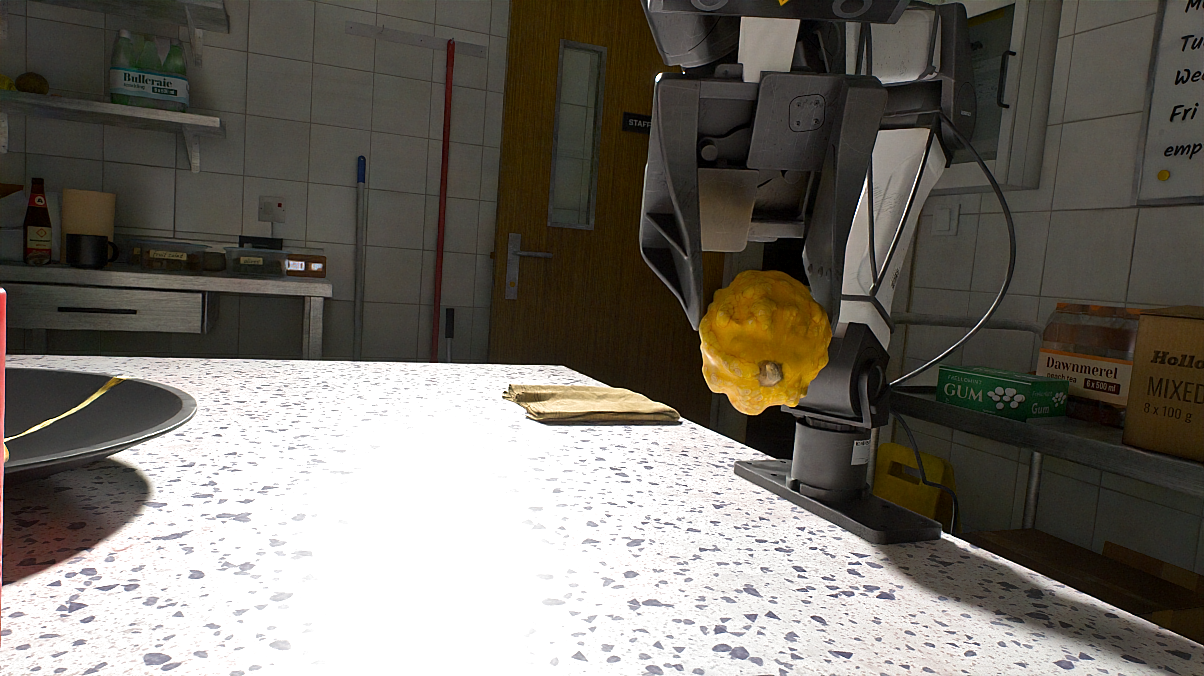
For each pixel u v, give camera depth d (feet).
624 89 9.486
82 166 7.940
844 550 1.814
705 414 10.425
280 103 8.572
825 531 1.942
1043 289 6.009
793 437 14.005
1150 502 5.230
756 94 1.288
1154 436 3.685
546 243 9.361
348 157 8.908
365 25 8.794
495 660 1.200
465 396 3.413
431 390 3.497
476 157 9.470
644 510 2.000
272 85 8.521
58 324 6.366
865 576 1.662
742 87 1.280
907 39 2.049
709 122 1.359
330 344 9.072
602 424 3.037
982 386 4.346
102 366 3.470
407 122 9.112
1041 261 6.033
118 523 1.640
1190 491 3.163
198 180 8.354
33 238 6.523
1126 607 3.986
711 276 10.214
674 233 1.314
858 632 1.392
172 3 7.330
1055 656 1.357
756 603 1.483
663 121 1.235
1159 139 5.216
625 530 1.837
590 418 3.050
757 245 10.600
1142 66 5.373
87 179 7.969
